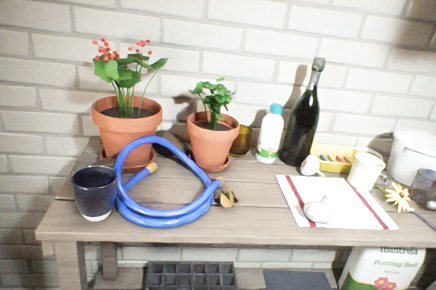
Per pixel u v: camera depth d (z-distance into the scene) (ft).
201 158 2.748
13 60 2.751
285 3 2.782
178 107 3.116
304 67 3.061
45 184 3.364
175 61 2.907
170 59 2.894
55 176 3.336
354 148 3.369
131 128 2.373
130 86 2.391
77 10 2.627
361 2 2.842
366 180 2.803
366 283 3.754
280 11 2.799
